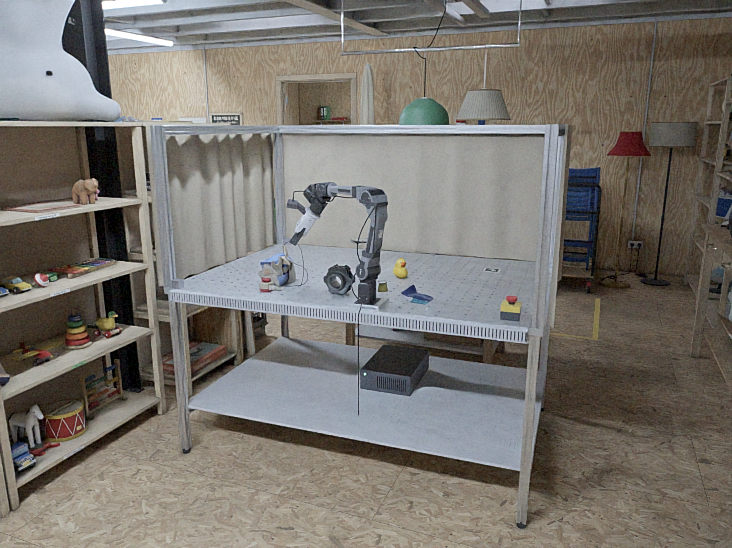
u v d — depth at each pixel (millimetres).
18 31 2386
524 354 3905
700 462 2647
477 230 3101
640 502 2366
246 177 3145
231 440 2839
